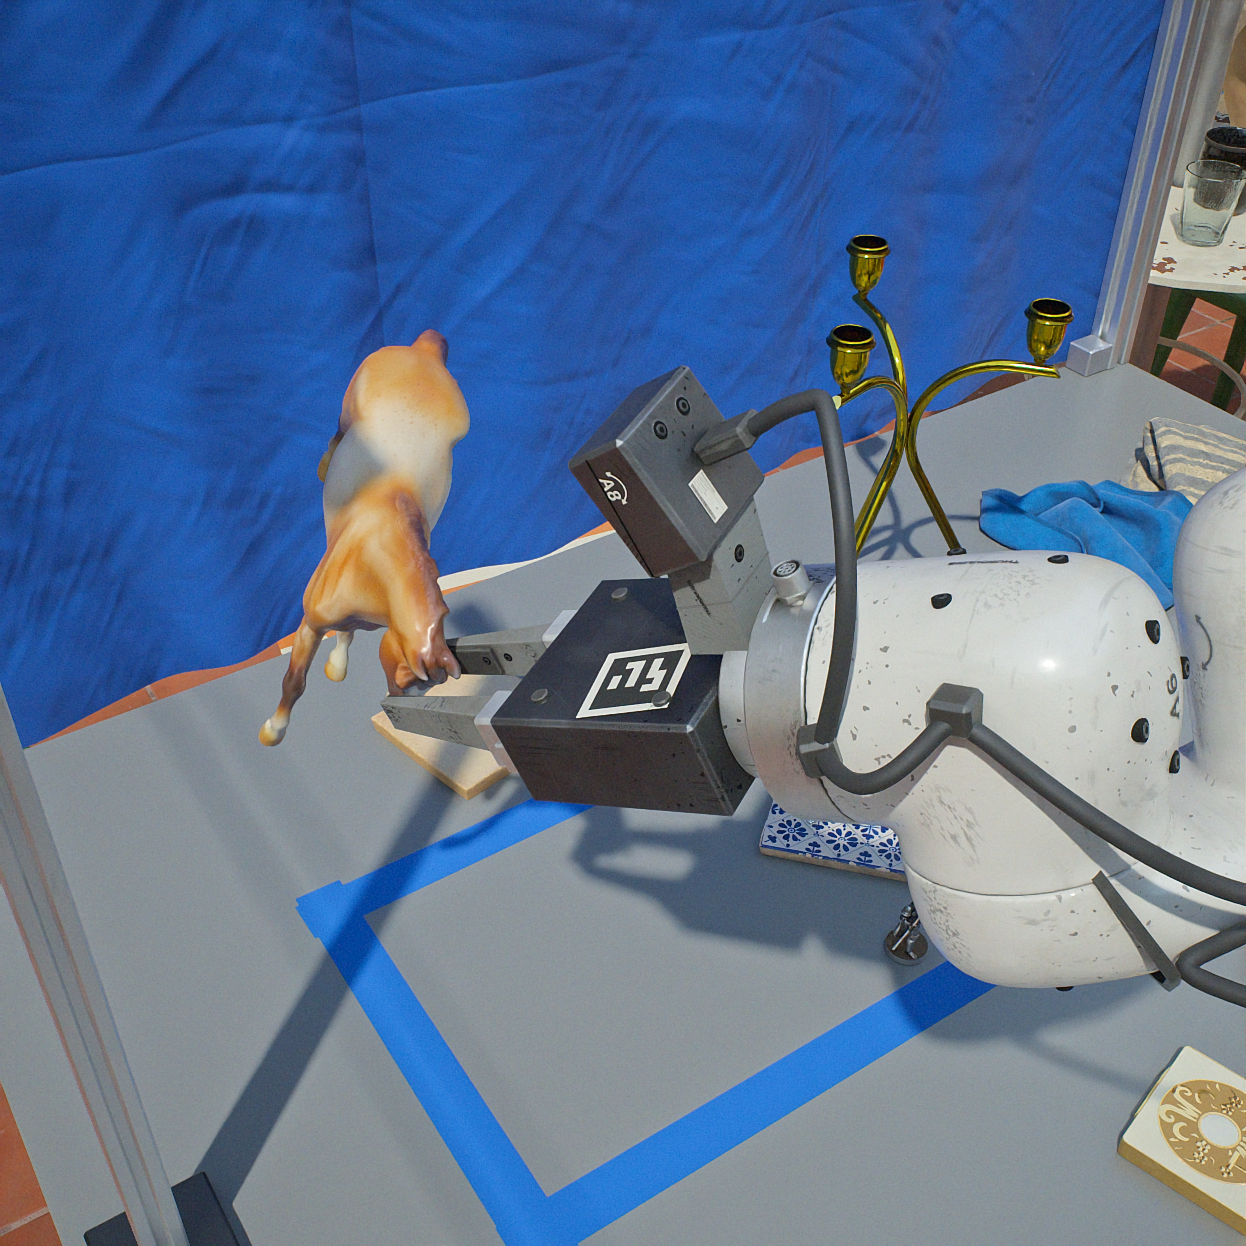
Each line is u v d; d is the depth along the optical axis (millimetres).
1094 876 377
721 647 429
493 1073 767
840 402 898
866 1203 709
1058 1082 763
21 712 950
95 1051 576
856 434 1282
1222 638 392
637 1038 784
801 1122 744
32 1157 727
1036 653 357
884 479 999
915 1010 799
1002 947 390
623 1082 762
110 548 943
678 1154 729
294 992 808
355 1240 693
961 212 1214
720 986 812
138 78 792
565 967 822
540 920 849
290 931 842
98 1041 574
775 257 1120
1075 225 1313
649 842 899
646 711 432
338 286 926
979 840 379
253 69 832
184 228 852
